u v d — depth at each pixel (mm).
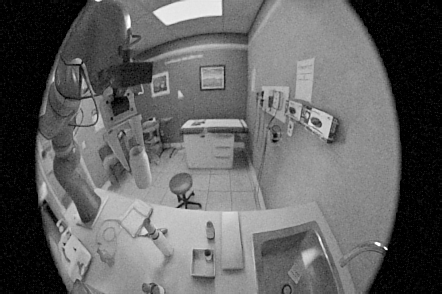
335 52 232
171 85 2516
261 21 1037
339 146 342
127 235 386
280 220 475
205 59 2225
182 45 2036
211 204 1710
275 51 902
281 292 314
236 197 1810
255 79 1788
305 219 446
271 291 333
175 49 2073
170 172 2363
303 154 683
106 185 1759
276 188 1149
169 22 1224
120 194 1727
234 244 393
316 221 417
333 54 250
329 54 278
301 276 340
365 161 180
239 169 2418
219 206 1678
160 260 338
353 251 85
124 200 556
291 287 316
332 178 394
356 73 152
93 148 1381
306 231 401
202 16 1250
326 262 250
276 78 1009
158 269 307
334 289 144
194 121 2415
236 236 420
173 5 835
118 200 546
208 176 2254
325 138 397
